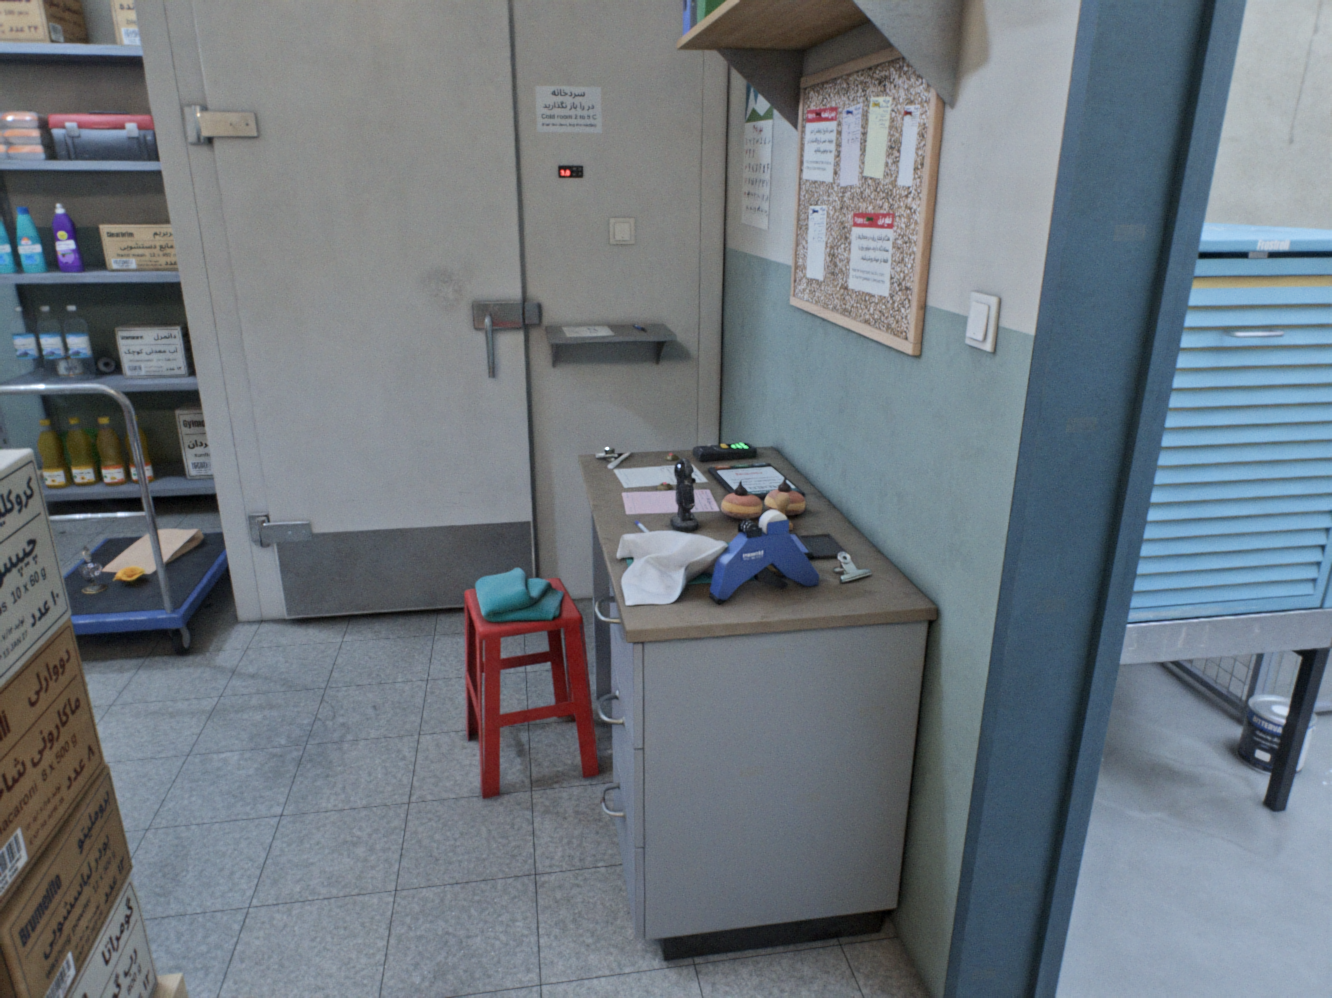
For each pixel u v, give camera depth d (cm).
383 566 312.7
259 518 300.4
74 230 380.6
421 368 293.1
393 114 267.7
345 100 264.5
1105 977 176.7
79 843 135.4
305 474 298.0
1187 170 116.4
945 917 164.1
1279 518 196.0
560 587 238.3
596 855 208.1
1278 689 278.0
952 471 152.6
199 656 294.4
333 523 304.9
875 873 178.7
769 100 216.6
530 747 247.8
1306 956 181.7
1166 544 193.2
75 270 383.5
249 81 258.9
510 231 283.9
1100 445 129.6
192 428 415.5
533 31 272.4
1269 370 183.7
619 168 289.2
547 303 299.2
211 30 253.3
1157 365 124.9
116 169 366.2
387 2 258.2
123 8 360.8
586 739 232.4
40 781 127.1
